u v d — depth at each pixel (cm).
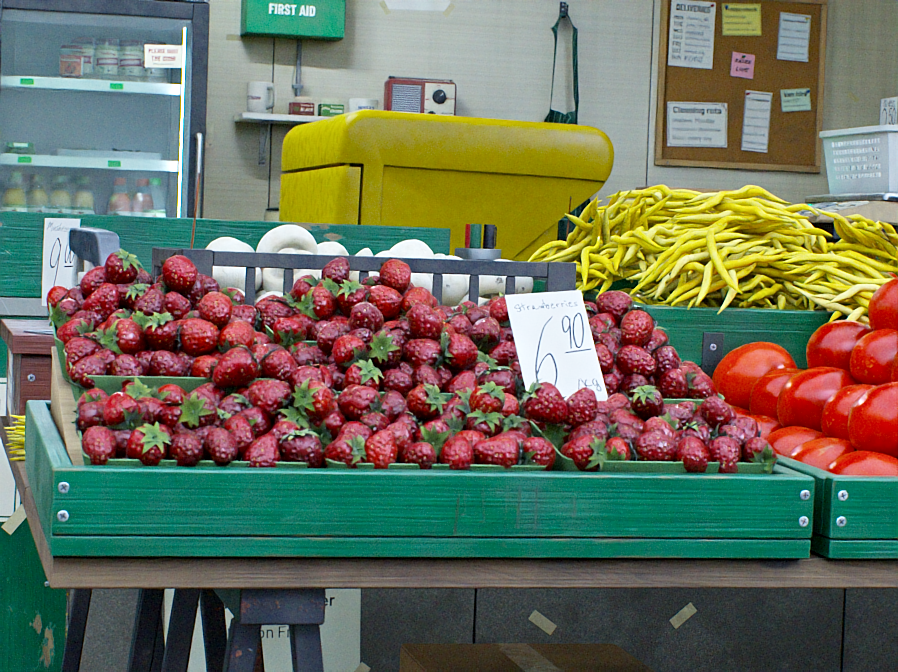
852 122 702.2
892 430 180.5
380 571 165.3
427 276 218.6
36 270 315.9
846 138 372.0
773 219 225.6
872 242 230.2
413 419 171.4
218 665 213.1
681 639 342.2
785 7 693.8
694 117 688.3
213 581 162.3
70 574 159.8
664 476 168.7
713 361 219.8
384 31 665.2
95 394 171.2
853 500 172.4
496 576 167.4
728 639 344.0
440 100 656.9
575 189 538.6
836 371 198.6
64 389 189.4
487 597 334.5
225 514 160.8
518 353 183.4
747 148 692.5
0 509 316.7
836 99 700.5
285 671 327.6
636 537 168.6
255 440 164.6
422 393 172.3
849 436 184.6
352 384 177.0
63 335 187.2
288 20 645.9
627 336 187.8
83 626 282.0
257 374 174.3
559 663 281.7
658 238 237.2
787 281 232.7
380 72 665.5
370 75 664.9
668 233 239.2
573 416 173.4
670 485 168.7
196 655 324.4
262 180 658.7
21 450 229.4
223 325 180.7
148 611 211.2
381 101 666.0
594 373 183.5
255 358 174.1
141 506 159.3
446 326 188.5
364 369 178.5
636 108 685.1
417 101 656.3
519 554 166.4
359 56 663.8
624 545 168.3
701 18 687.4
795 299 235.6
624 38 683.1
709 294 247.5
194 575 162.0
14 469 229.3
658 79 685.0
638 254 234.4
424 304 196.3
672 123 686.6
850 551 172.7
